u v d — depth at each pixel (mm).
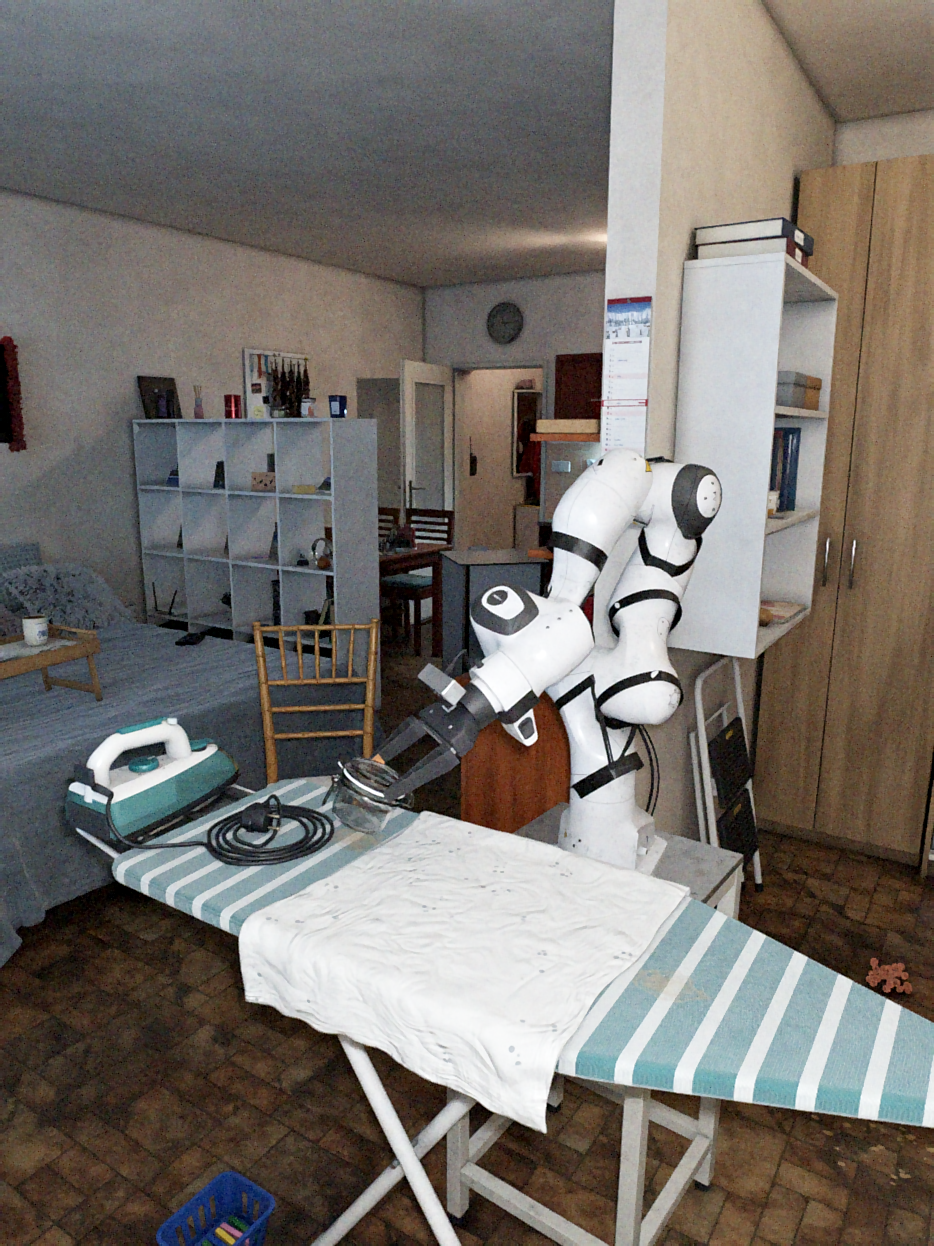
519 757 2323
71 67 2702
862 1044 801
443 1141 1795
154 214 4594
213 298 5204
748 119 2280
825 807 3032
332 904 1037
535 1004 857
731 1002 863
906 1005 2231
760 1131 1821
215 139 3403
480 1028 823
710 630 2119
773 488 2367
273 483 4474
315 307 5945
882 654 2841
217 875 1106
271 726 2533
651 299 1877
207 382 5247
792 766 3071
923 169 2530
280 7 2323
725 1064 777
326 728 3428
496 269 6150
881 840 2948
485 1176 1551
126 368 4763
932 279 2571
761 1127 1832
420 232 5018
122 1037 2094
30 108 3048
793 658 3002
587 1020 836
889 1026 826
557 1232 1444
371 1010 896
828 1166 1729
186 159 3656
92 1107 1869
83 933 2531
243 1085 1945
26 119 3157
